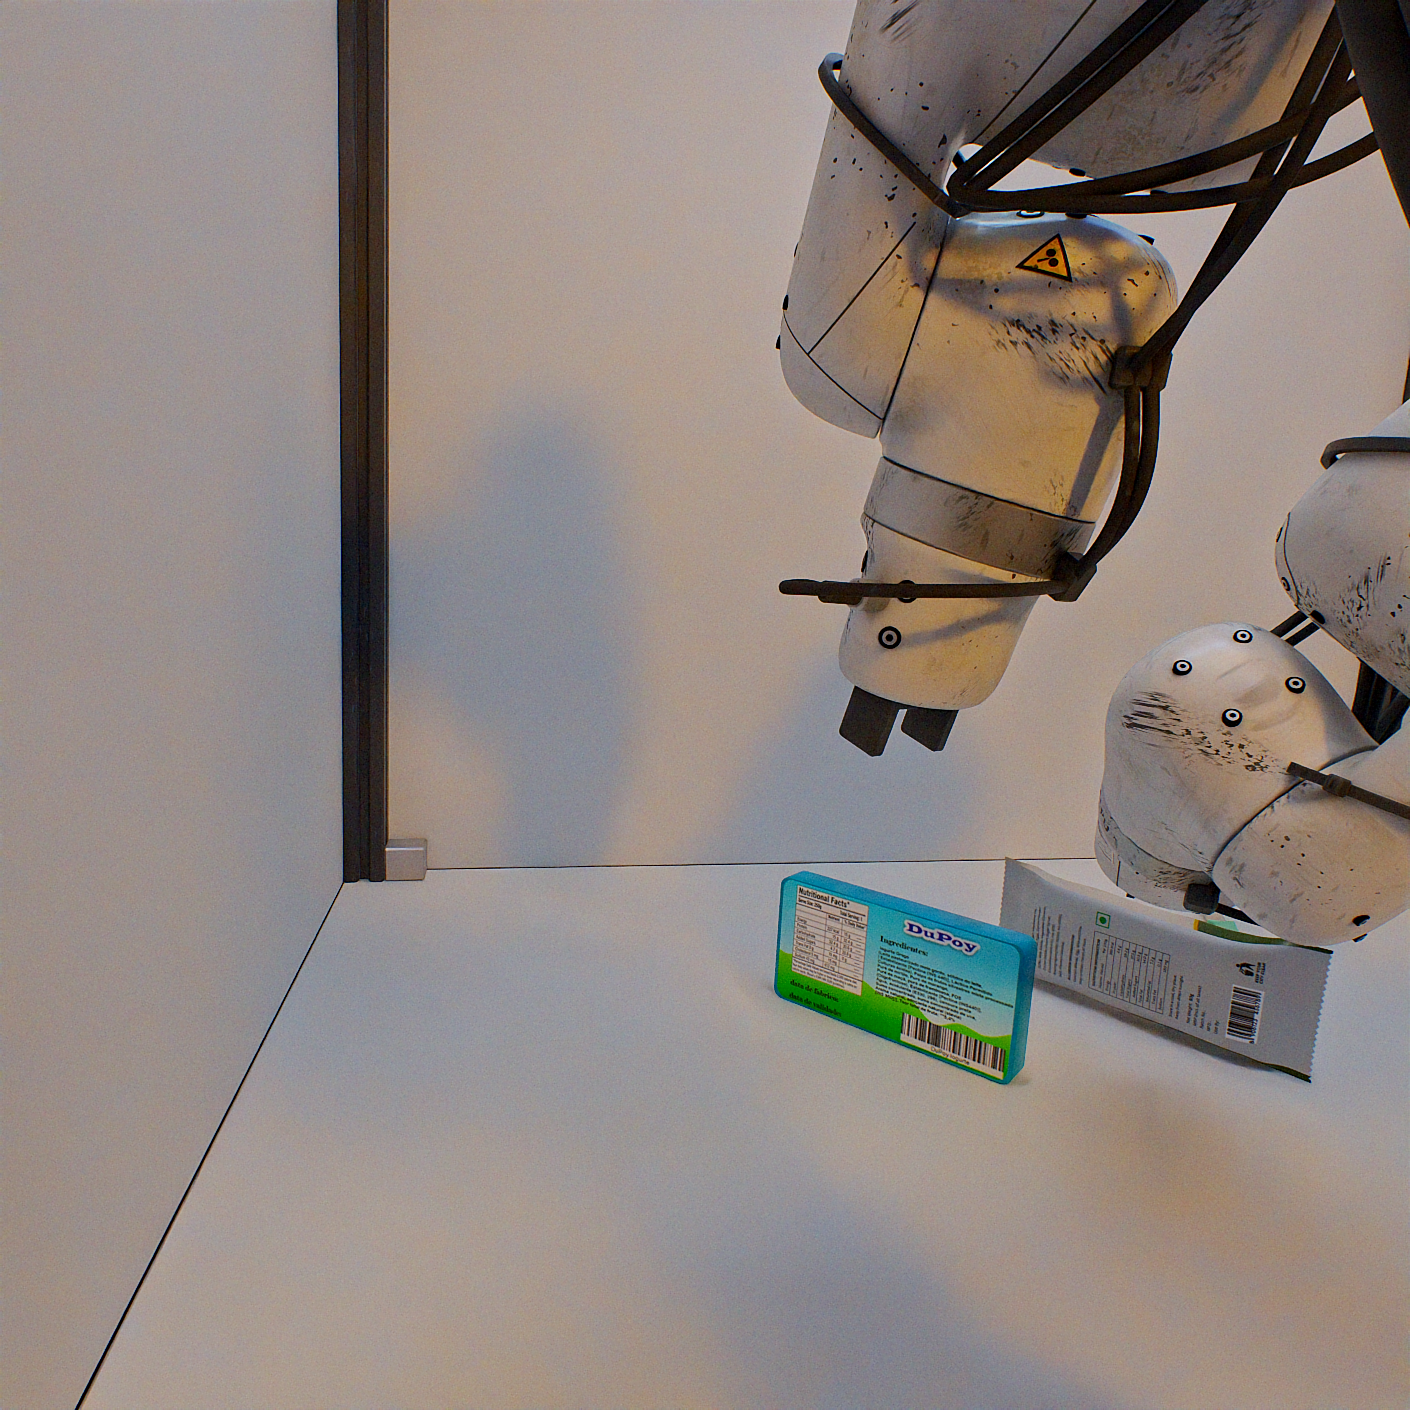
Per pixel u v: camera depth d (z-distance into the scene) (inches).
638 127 28.02
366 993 21.77
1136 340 10.88
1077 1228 15.22
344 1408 11.37
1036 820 34.68
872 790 33.10
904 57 9.51
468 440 28.44
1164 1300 13.80
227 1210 14.57
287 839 21.29
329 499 25.29
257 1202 14.78
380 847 28.69
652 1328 12.79
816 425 30.59
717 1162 16.38
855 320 11.17
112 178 11.45
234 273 16.43
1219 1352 12.92
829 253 10.88
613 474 29.50
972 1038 19.67
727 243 29.09
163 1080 13.81
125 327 11.92
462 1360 12.13
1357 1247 15.14
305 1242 14.00
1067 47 9.09
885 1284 13.81
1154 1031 22.05
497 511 28.95
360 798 28.58
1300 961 19.94
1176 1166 16.99
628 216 28.36
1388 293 34.21
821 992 21.92
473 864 30.56
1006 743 33.91
